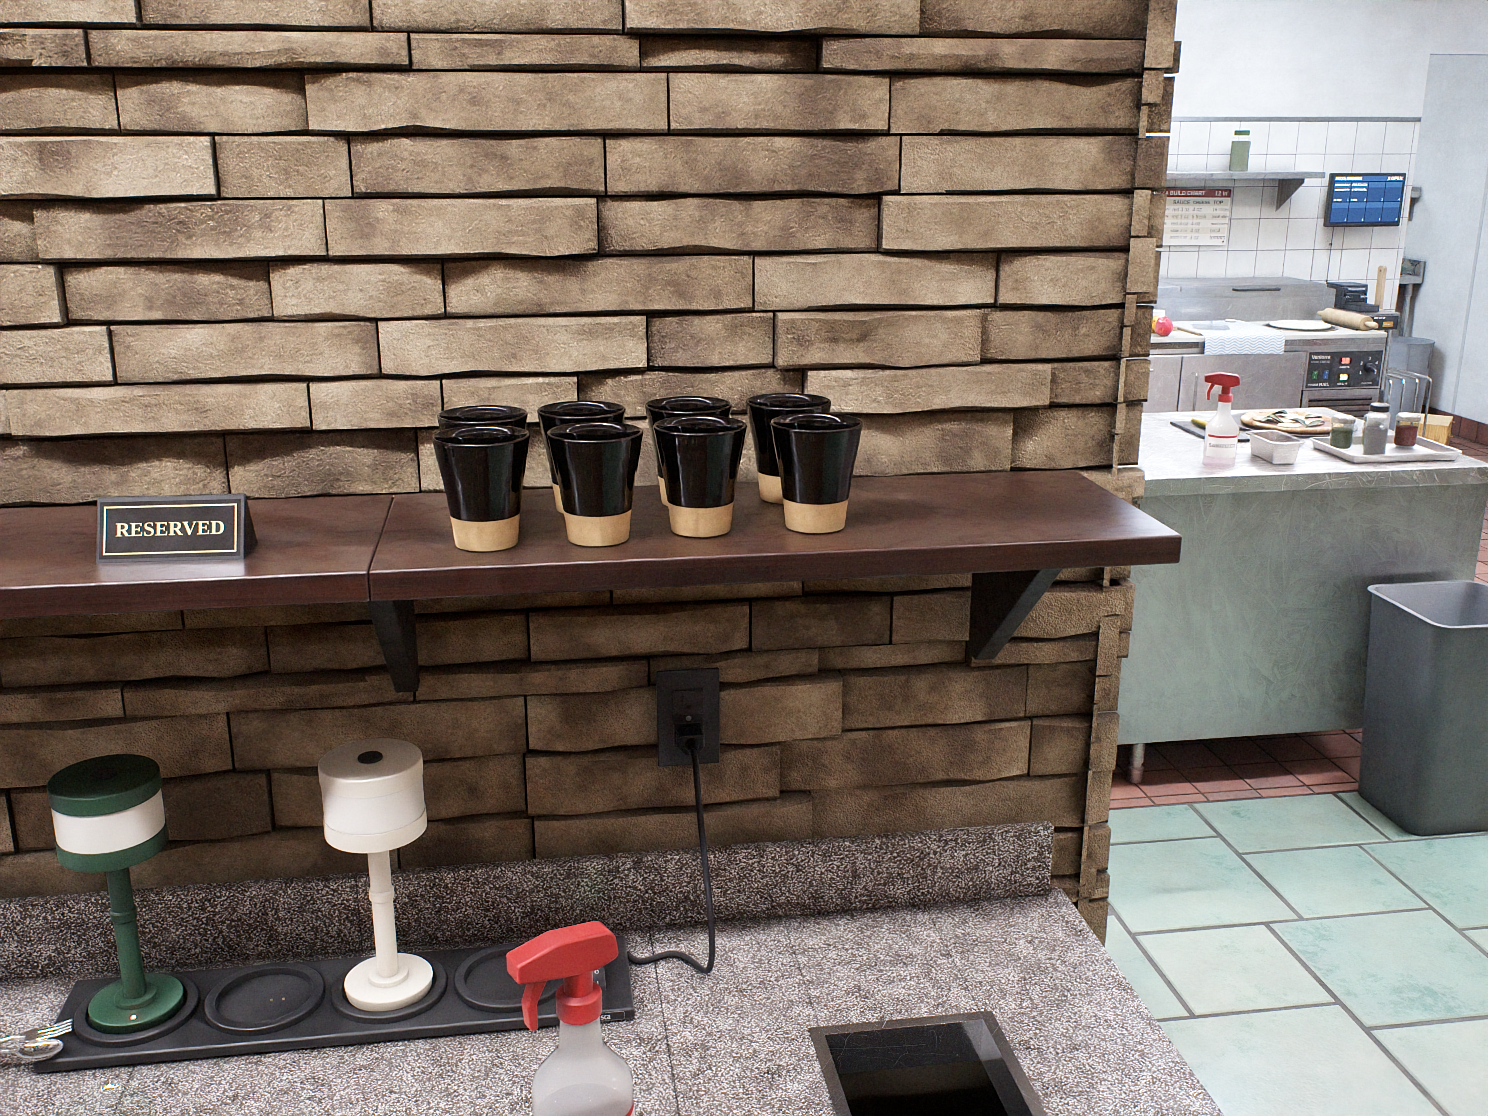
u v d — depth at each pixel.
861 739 1.641
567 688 1.541
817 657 1.598
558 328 1.447
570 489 1.230
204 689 1.482
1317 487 3.741
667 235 1.440
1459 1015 2.948
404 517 1.344
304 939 1.542
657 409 1.339
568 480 1.227
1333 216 6.916
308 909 1.532
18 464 1.411
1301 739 4.286
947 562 1.257
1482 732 3.610
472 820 1.591
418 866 1.596
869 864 1.622
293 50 1.318
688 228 1.440
